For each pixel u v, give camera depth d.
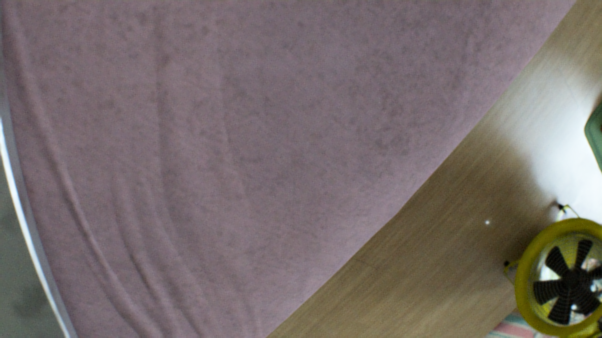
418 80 0.179
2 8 0.109
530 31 0.186
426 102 0.186
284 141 0.174
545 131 1.110
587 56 1.011
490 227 1.262
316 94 0.168
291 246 0.208
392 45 0.166
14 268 0.144
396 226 1.106
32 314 0.160
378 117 0.183
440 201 1.110
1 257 0.140
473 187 1.126
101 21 0.126
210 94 0.154
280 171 0.182
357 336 1.357
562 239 1.309
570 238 1.303
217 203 0.181
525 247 1.421
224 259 0.199
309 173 0.187
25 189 0.143
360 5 0.153
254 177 0.180
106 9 0.125
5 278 0.145
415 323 1.437
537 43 0.197
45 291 0.156
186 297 0.205
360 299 1.238
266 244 0.202
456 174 1.074
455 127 0.205
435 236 1.187
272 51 0.153
